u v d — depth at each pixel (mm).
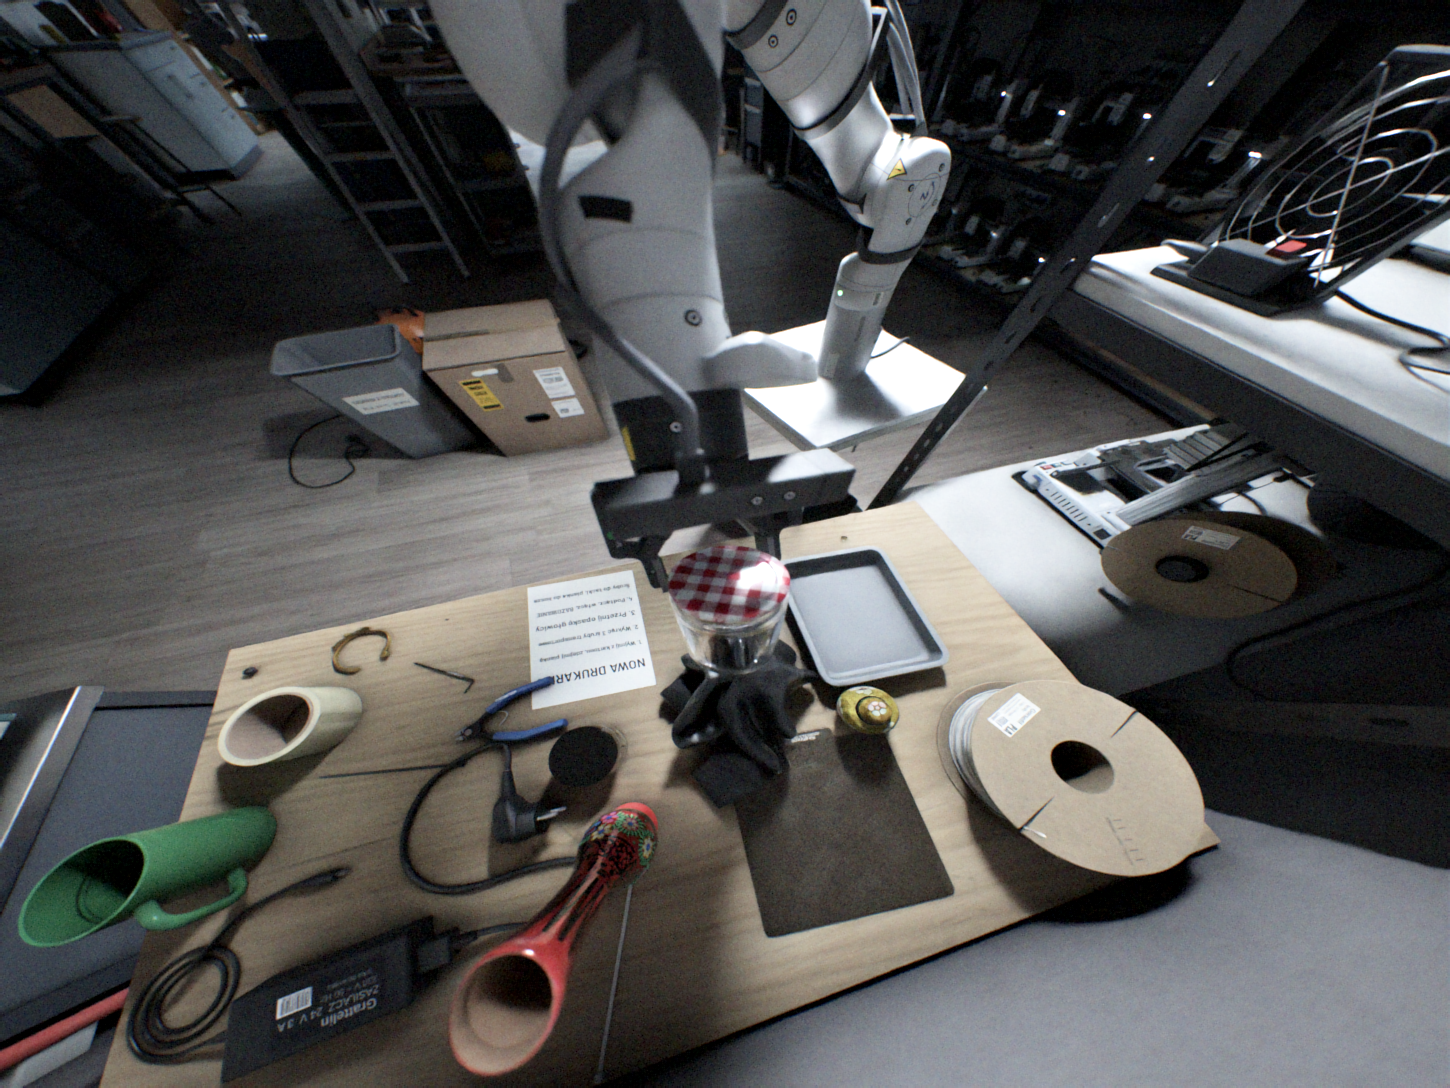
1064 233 1930
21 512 1513
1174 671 588
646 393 180
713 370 173
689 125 136
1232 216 305
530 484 1571
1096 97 1699
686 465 155
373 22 2803
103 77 3161
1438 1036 197
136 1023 304
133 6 3940
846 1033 282
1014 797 329
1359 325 292
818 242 2888
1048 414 1783
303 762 403
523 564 1362
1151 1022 237
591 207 144
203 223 3213
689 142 139
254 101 2663
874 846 360
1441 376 256
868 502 1504
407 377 1299
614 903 341
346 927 333
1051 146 1846
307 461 1655
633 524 161
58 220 2170
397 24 2579
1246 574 473
